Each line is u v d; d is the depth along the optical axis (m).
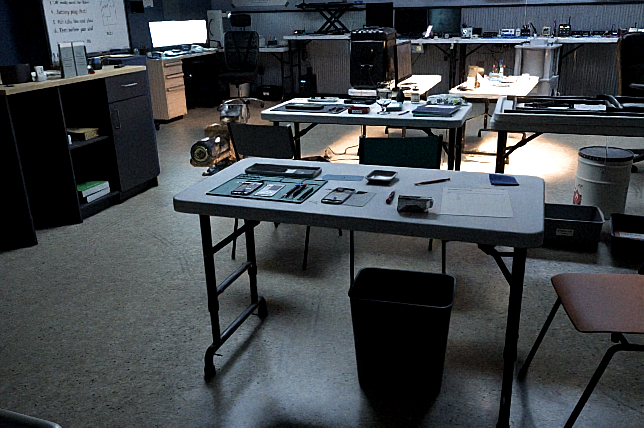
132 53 6.658
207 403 2.129
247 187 2.080
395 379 2.151
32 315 2.781
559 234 3.349
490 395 2.127
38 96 3.733
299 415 2.053
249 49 8.252
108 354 2.449
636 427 1.949
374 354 2.132
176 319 2.708
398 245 3.457
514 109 3.124
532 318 2.629
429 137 2.603
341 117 3.403
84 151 4.292
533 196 1.926
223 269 3.209
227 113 4.983
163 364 2.369
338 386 2.202
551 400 2.092
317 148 5.829
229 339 2.533
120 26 6.442
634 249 3.176
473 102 8.167
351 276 2.896
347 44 8.506
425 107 3.446
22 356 2.452
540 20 7.556
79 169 4.365
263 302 2.681
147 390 2.211
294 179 2.181
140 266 3.276
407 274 2.253
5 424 0.671
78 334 2.607
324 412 2.064
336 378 2.249
